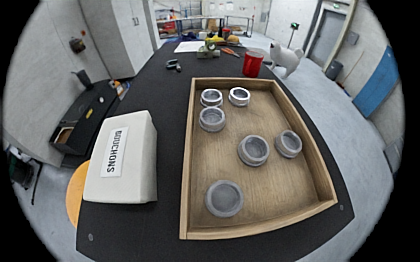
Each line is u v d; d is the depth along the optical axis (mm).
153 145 241
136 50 1849
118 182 137
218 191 188
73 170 892
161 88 416
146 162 177
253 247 127
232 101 337
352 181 688
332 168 195
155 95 390
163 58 631
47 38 480
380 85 793
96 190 124
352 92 1804
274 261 102
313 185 177
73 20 749
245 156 215
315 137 261
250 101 351
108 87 1319
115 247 115
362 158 819
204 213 170
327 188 140
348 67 1770
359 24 909
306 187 178
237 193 178
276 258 105
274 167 217
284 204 166
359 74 1468
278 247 118
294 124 265
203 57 597
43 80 579
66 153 851
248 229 120
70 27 749
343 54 1812
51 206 531
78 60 1053
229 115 315
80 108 947
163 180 212
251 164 216
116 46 1437
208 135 275
